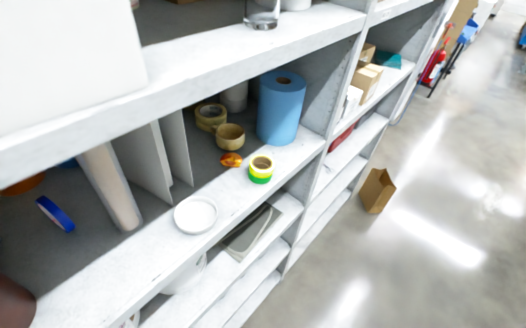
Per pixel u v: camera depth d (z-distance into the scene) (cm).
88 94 25.4
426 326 168.8
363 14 61.9
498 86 459.1
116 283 51.8
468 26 402.2
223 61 36.3
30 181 65.2
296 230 132.4
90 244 57.1
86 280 51.7
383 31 153.6
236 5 58.2
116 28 24.1
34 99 22.3
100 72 25.1
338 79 77.6
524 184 276.4
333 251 202.8
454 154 304.1
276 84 74.9
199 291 88.6
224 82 37.3
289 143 87.2
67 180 69.2
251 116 97.4
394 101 169.6
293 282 183.3
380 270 194.5
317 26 51.7
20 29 19.3
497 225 233.4
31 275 51.4
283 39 44.7
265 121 80.9
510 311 179.2
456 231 225.2
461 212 241.2
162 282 53.6
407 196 250.3
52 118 24.2
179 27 44.9
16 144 21.8
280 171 78.0
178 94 32.2
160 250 57.5
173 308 84.2
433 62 287.3
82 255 55.2
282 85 74.7
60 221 52.9
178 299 86.2
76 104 25.1
